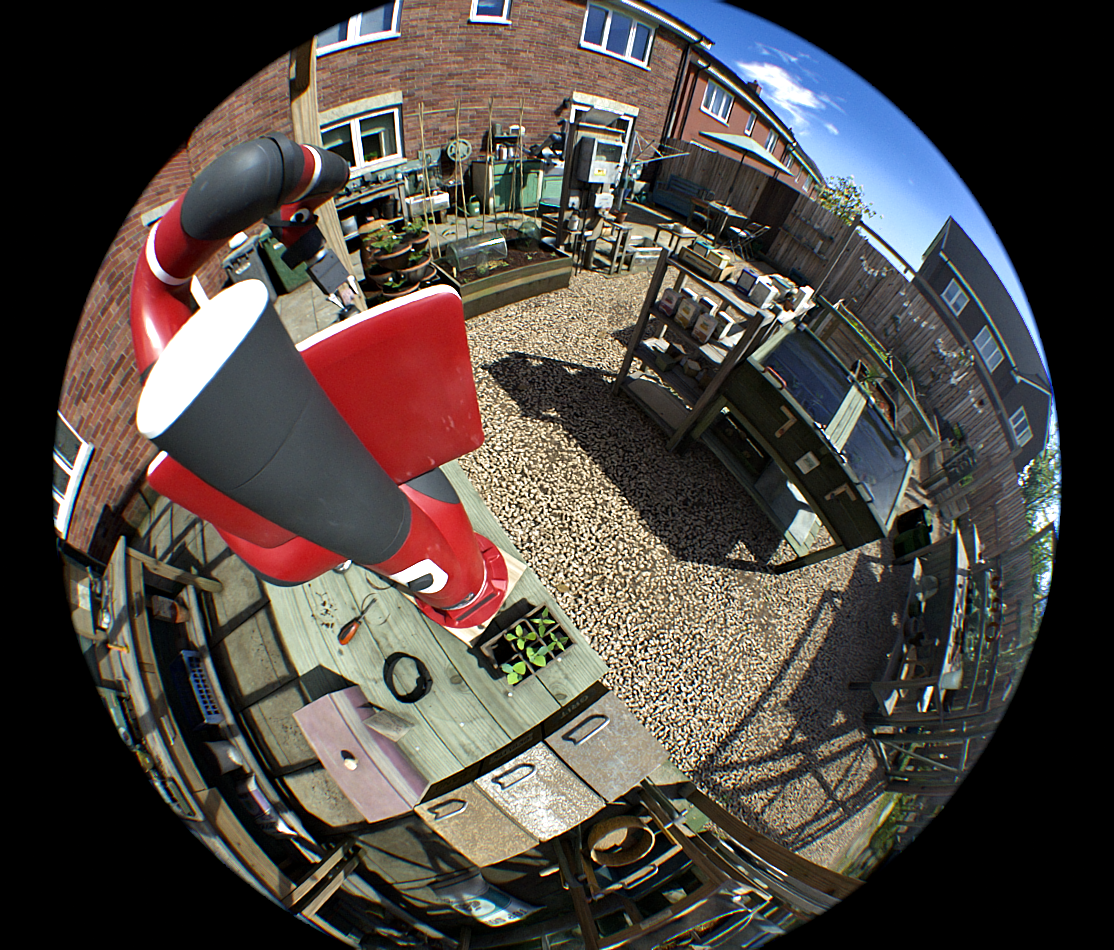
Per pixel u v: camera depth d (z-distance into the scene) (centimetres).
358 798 26.7
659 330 154.0
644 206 454.7
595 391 187.8
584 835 77.9
